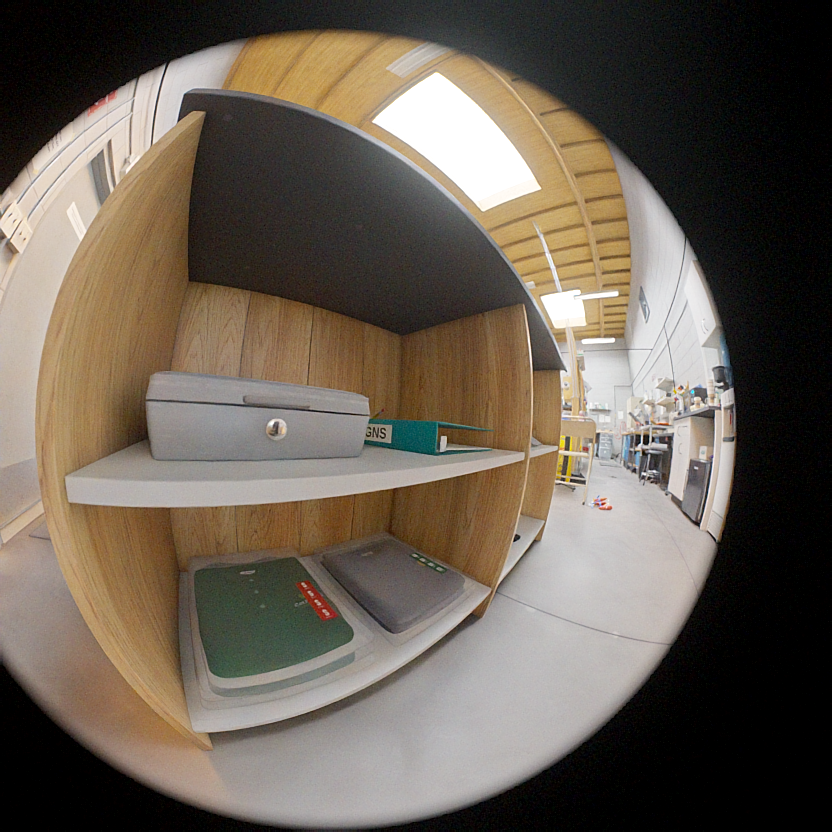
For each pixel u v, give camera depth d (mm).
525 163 996
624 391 3813
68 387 90
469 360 604
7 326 282
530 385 448
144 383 278
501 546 481
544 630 328
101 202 551
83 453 115
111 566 132
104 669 158
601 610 263
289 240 363
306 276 497
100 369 135
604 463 3295
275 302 597
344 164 184
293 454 244
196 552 525
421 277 454
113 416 175
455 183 1953
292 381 641
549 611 392
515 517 462
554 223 1833
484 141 1059
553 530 933
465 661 330
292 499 169
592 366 4909
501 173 1529
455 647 385
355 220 303
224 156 150
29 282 329
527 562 705
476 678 267
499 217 2373
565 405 3960
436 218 265
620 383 3936
